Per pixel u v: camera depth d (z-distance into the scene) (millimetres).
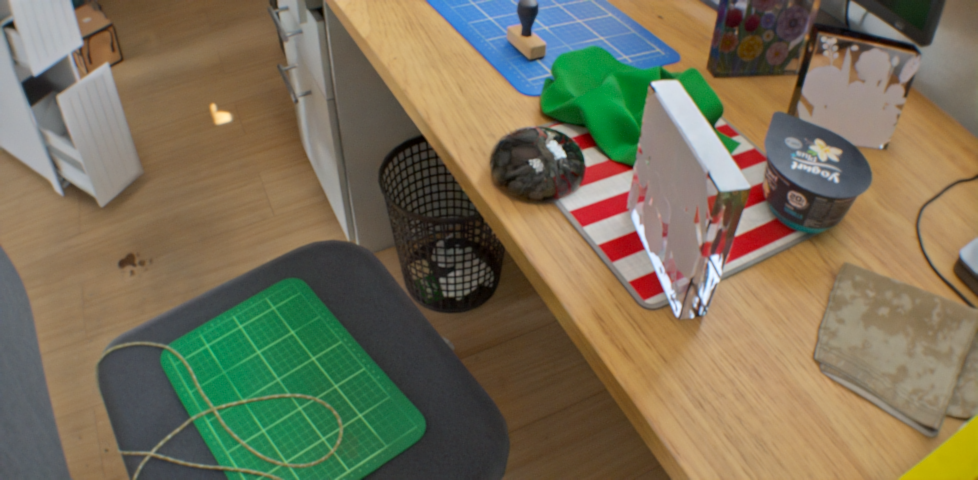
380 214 1516
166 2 2627
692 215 460
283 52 2236
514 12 857
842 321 498
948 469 386
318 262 920
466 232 1578
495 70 757
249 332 830
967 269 526
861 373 460
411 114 725
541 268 547
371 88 1293
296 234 1628
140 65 2241
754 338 496
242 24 2425
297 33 1301
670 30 841
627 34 822
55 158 1643
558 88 679
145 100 2070
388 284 897
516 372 1359
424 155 1464
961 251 530
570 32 821
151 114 2009
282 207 1695
